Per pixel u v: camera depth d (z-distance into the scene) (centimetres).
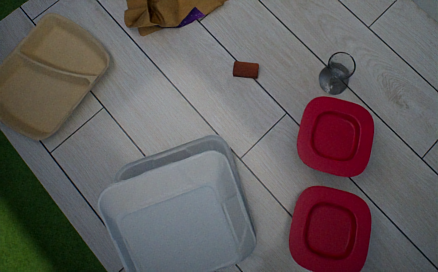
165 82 92.2
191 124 89.4
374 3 99.6
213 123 89.5
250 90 92.1
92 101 90.4
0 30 95.1
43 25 92.7
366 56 95.3
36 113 89.1
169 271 69.7
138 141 87.9
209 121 89.7
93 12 97.1
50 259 144.3
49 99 90.1
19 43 90.2
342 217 77.3
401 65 94.8
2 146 156.0
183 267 70.1
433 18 98.6
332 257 74.3
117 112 89.8
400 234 83.4
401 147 88.9
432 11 97.1
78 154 86.8
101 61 93.1
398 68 94.6
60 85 91.2
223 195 68.7
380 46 96.2
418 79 93.9
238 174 86.3
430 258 82.2
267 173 86.5
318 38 96.4
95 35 95.3
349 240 75.9
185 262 70.0
